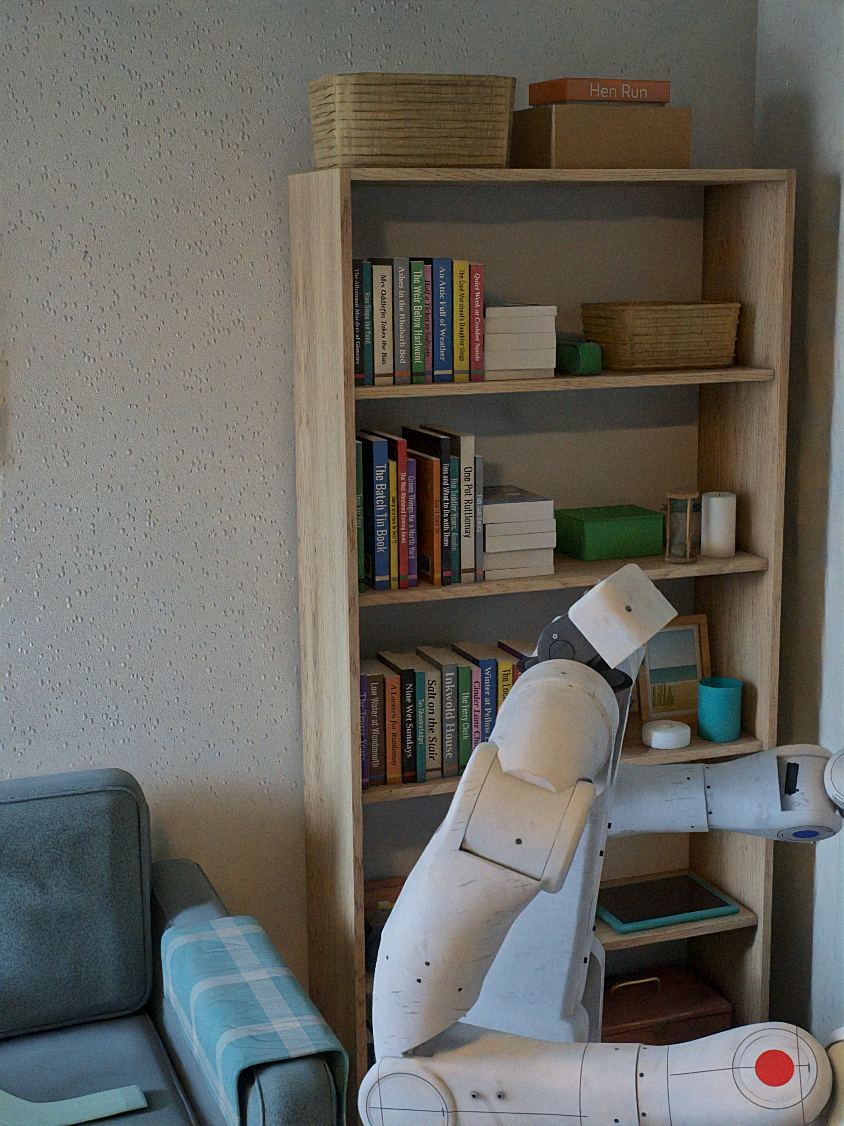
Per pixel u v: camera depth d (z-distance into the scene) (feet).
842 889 9.564
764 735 9.599
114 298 8.759
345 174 8.084
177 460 9.035
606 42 9.481
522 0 9.259
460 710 8.961
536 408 9.636
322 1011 9.578
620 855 10.394
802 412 9.653
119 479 8.941
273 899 9.709
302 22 8.849
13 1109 7.616
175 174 8.756
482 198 9.286
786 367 9.161
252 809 9.560
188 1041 7.777
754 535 9.530
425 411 9.395
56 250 8.611
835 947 9.684
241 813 9.541
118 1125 7.542
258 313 9.047
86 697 9.094
